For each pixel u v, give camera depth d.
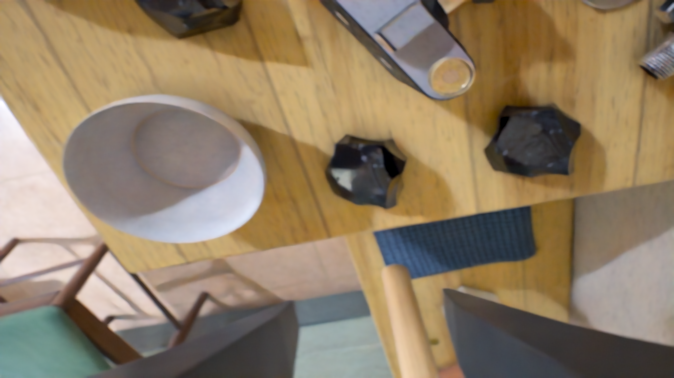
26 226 1.243
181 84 0.257
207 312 1.477
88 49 0.243
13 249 1.243
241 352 0.075
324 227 0.323
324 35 0.245
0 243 1.274
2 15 0.230
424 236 0.751
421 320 0.380
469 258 0.782
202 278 1.388
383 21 0.186
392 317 0.387
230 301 1.453
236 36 0.243
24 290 1.385
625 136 0.291
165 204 0.282
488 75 0.263
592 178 0.309
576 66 0.262
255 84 0.259
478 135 0.285
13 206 1.203
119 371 0.061
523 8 0.242
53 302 0.842
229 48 0.247
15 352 0.860
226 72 0.254
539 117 0.252
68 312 0.864
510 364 0.065
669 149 0.298
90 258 0.972
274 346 0.088
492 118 0.279
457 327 0.089
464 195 0.312
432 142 0.286
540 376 0.055
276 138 0.279
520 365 0.061
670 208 0.487
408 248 0.764
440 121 0.278
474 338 0.080
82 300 1.420
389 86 0.263
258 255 1.345
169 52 0.247
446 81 0.198
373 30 0.188
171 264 0.336
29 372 0.899
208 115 0.219
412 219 0.322
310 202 0.309
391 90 0.265
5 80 0.250
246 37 0.244
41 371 0.898
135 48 0.244
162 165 0.283
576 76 0.265
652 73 0.260
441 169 0.298
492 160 0.290
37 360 0.877
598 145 0.294
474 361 0.082
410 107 0.272
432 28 0.190
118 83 0.255
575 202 0.737
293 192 0.304
